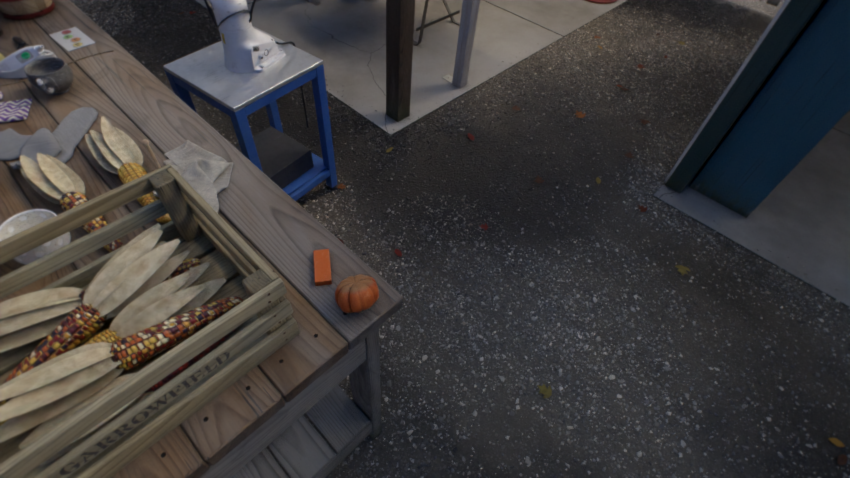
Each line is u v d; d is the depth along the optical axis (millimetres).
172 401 662
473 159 2389
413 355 1657
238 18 1458
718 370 1691
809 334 1821
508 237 2055
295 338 749
